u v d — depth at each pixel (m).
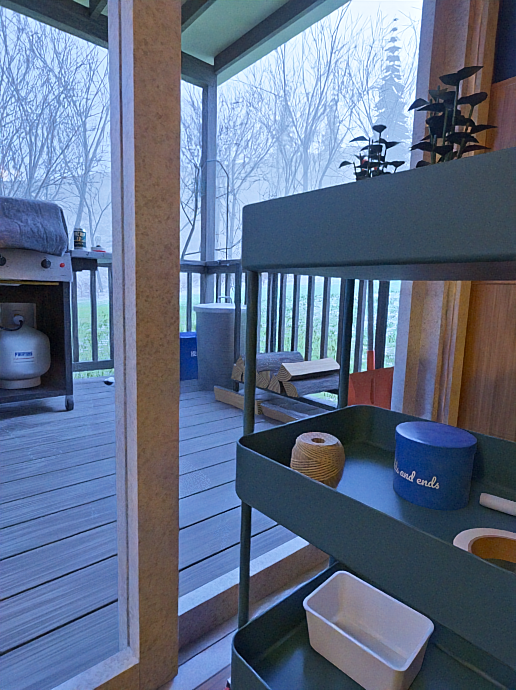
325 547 0.416
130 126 0.537
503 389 1.129
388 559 0.361
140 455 0.594
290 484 0.448
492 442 0.575
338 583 0.708
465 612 0.314
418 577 0.341
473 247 0.291
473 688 0.584
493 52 1.076
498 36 1.113
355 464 0.637
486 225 0.284
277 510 0.467
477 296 1.166
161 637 0.659
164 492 0.629
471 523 0.479
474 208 0.289
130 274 0.568
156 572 0.637
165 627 0.661
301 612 0.685
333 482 0.528
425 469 0.507
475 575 0.306
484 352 1.161
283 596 0.885
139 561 0.615
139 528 0.608
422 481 0.510
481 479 0.589
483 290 1.153
